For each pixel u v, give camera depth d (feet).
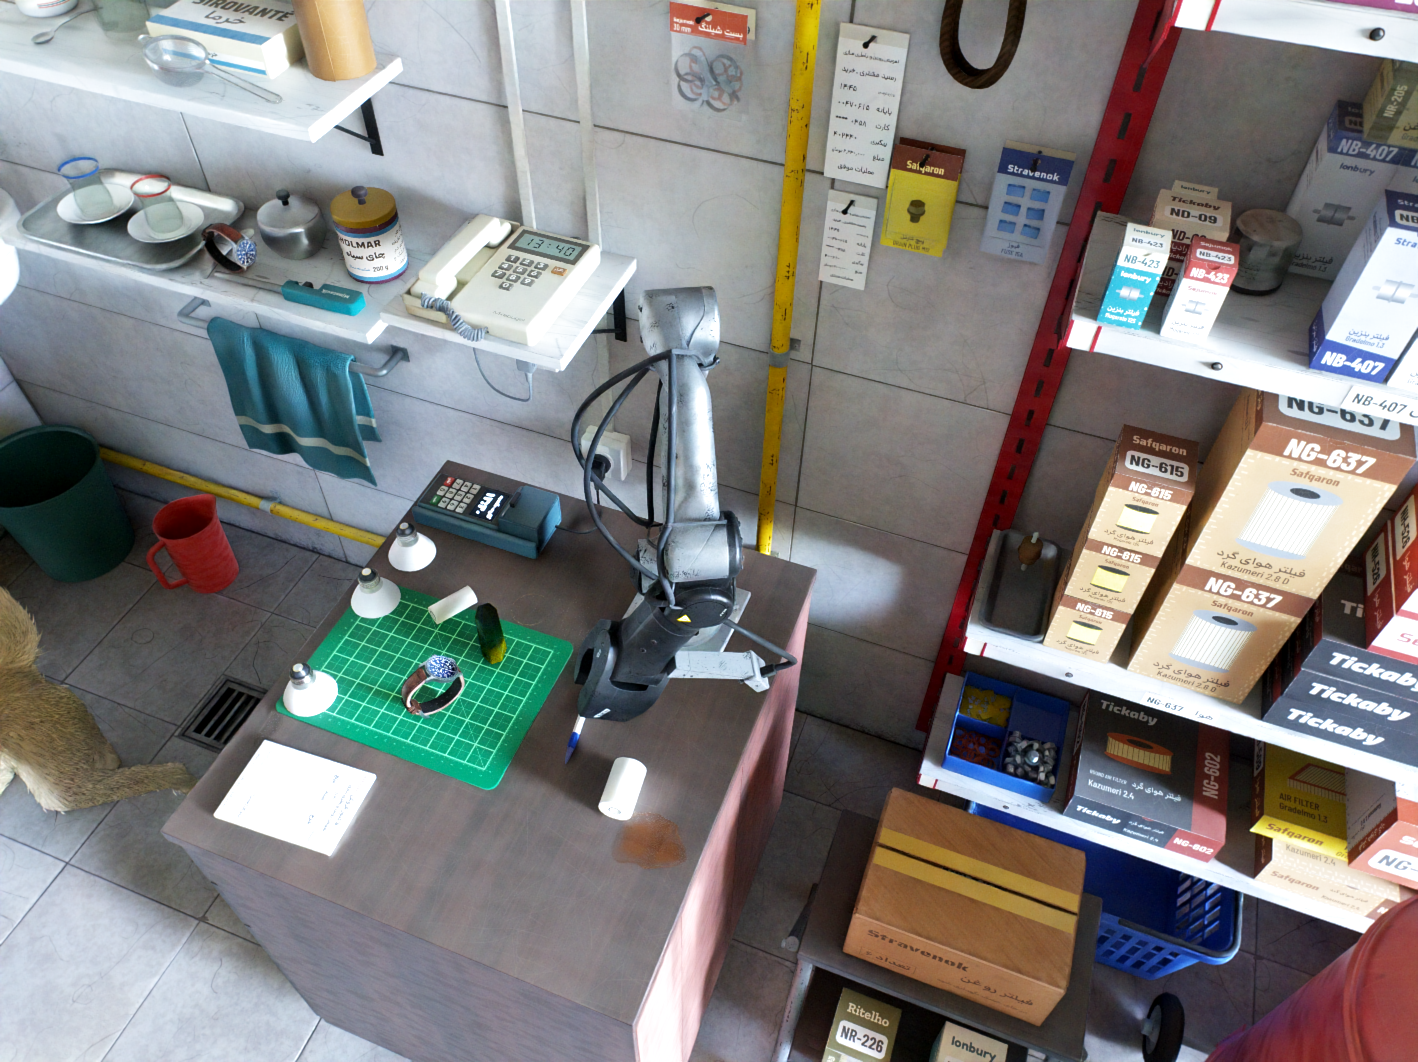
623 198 4.610
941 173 3.899
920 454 5.031
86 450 7.504
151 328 6.562
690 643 4.421
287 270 5.143
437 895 3.757
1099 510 3.976
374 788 4.026
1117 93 3.501
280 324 6.080
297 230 5.043
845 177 4.129
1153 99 3.474
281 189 5.048
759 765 4.802
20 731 5.283
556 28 4.160
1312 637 4.064
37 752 5.338
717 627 4.469
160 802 6.489
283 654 7.216
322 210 5.319
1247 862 5.267
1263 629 4.103
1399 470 3.419
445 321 4.439
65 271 6.466
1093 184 3.740
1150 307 3.428
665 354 3.269
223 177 5.407
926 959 4.300
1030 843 4.421
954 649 5.817
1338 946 6.020
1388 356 3.125
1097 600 4.318
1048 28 3.520
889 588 5.790
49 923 5.997
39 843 6.306
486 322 4.345
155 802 6.488
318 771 4.044
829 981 5.157
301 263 5.182
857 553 5.682
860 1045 4.705
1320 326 3.238
